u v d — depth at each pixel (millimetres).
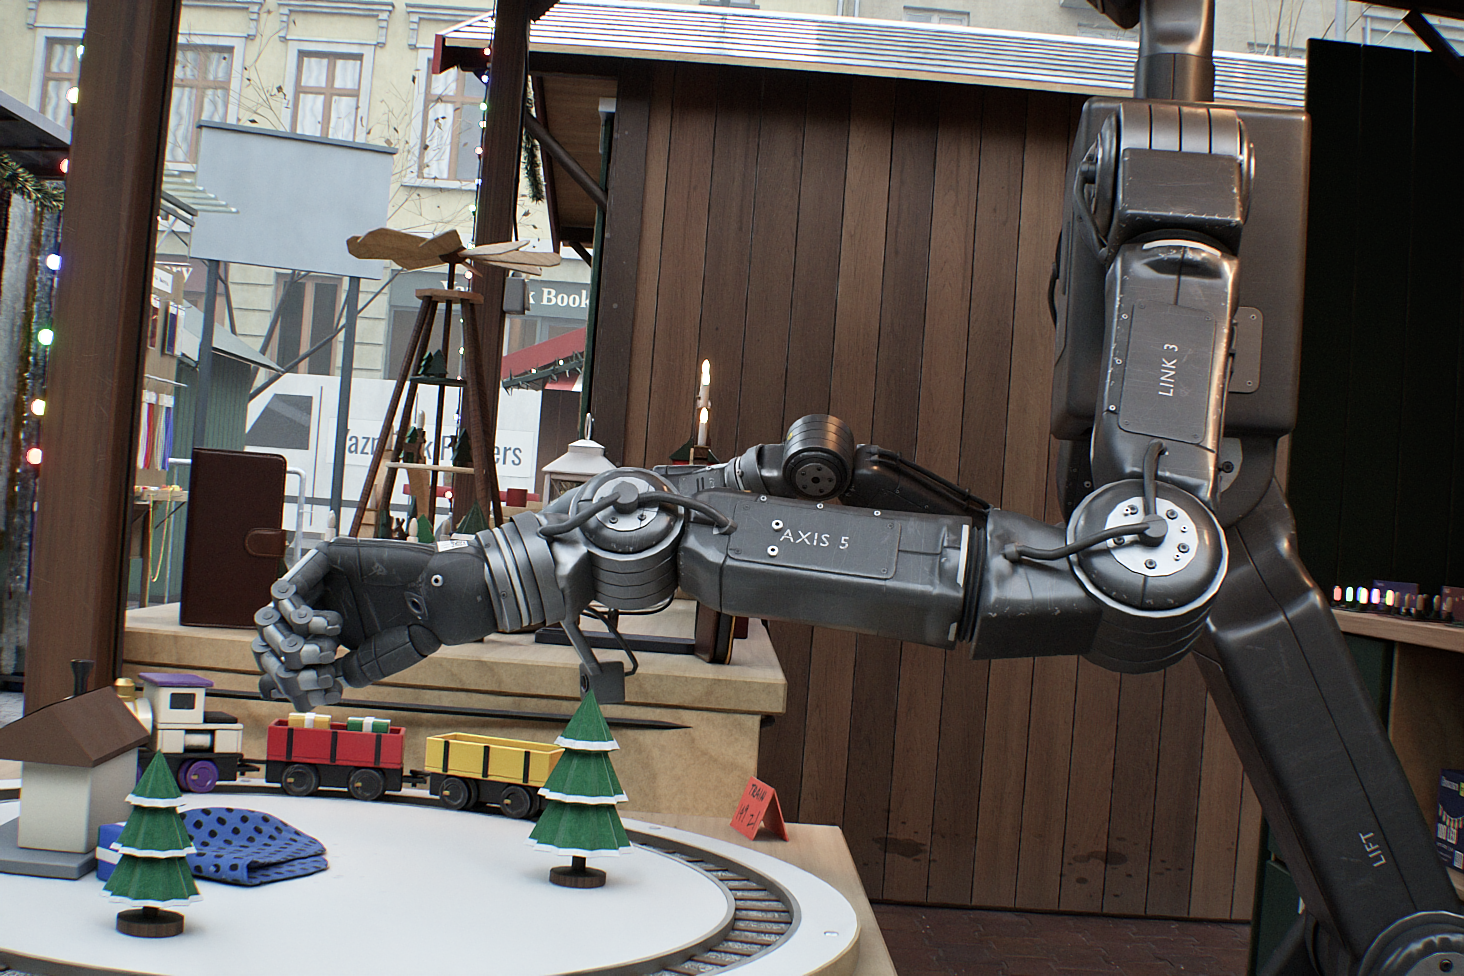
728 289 4800
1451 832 2958
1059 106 4822
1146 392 1065
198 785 1187
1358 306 3774
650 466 4786
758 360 4796
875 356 4798
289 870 959
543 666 1485
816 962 864
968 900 4764
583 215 7878
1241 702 1301
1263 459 1285
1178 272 1114
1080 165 1208
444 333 2118
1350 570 3760
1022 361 4803
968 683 4779
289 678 979
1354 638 3259
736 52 4732
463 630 1011
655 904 969
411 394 2157
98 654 1426
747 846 1262
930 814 4769
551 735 1487
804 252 4805
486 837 1125
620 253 4786
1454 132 3786
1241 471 1287
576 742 995
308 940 824
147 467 7942
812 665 4776
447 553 1002
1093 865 4771
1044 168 4817
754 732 1488
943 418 4796
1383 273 3777
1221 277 1112
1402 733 3081
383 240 2051
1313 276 3774
